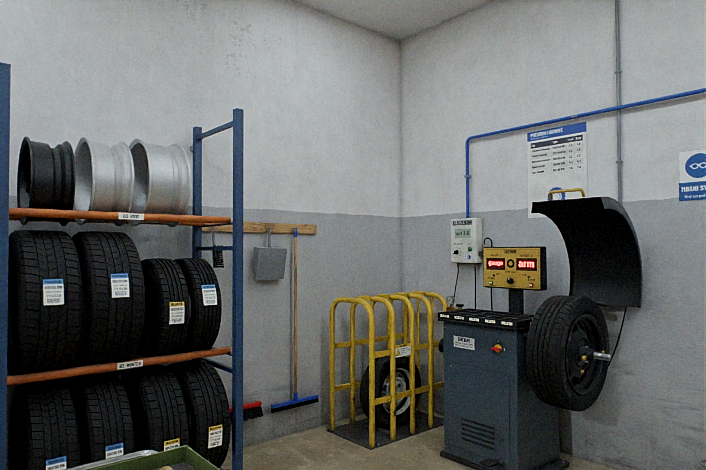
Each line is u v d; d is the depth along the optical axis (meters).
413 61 4.481
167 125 3.227
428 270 4.321
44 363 2.274
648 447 3.018
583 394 2.836
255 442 3.583
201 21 3.386
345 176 4.159
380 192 4.408
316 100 3.985
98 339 2.350
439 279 4.229
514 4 3.732
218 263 3.288
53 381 2.501
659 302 2.983
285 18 3.814
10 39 2.697
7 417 2.656
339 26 4.149
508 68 3.763
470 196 4.005
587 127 3.315
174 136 3.254
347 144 4.179
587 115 3.281
